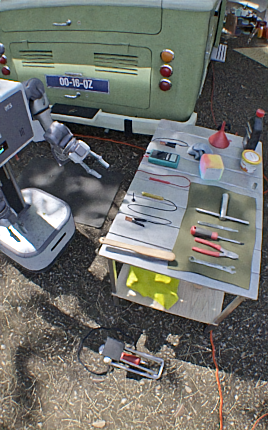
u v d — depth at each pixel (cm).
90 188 201.7
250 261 92.2
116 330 140.2
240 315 142.7
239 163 124.4
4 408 112.8
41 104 108.1
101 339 137.1
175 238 99.4
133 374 125.7
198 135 137.8
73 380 123.6
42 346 134.3
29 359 129.7
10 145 102.1
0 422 108.1
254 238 98.2
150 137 241.8
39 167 217.9
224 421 107.8
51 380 123.2
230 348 130.9
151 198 111.3
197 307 126.4
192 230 97.9
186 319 142.6
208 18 130.2
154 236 100.1
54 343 135.5
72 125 256.0
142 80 164.4
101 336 138.1
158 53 146.7
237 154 128.6
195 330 138.9
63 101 199.4
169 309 126.4
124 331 139.7
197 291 131.5
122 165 218.5
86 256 168.5
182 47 139.7
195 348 132.8
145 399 117.6
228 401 114.4
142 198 111.4
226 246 96.5
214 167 110.3
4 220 100.1
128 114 192.6
